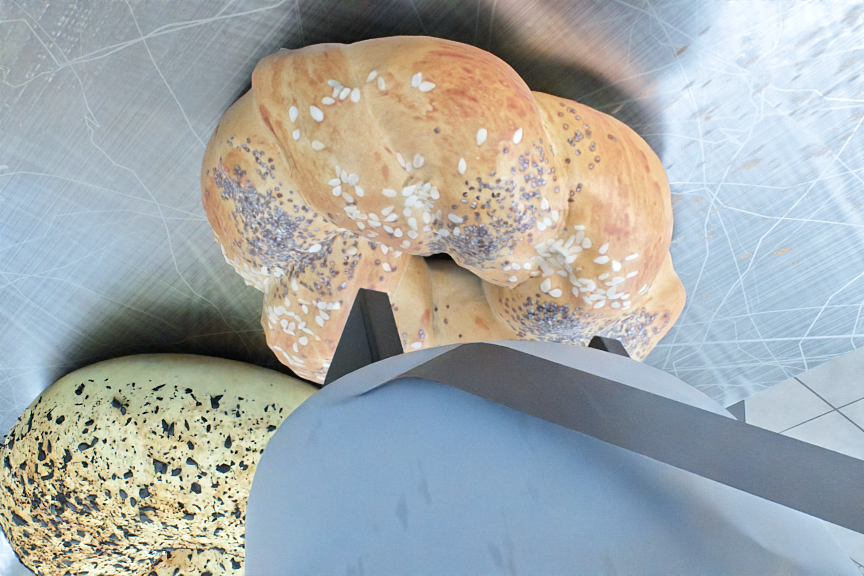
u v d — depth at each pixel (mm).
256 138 148
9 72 167
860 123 157
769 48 148
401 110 139
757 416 1728
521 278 157
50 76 167
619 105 159
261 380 216
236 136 151
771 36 147
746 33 147
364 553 80
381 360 106
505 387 91
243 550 215
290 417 104
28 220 197
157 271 205
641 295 161
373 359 118
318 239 157
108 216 193
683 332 202
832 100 154
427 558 78
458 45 142
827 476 78
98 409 208
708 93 156
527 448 88
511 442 88
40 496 216
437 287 178
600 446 89
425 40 142
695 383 216
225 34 157
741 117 159
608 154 146
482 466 86
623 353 142
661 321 168
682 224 179
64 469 209
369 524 83
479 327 171
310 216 152
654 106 159
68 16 157
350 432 94
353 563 80
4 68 167
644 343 170
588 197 145
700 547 80
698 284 191
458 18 150
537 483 84
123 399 207
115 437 205
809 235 177
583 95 159
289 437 99
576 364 102
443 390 96
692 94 156
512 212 142
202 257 200
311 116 139
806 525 94
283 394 216
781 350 204
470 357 98
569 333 163
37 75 167
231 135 151
